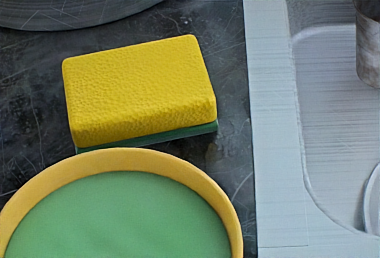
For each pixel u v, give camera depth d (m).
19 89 0.542
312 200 0.454
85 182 0.454
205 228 0.425
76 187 0.452
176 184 0.446
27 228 0.436
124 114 0.477
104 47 0.561
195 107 0.479
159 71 0.498
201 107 0.480
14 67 0.558
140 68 0.502
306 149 0.737
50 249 0.426
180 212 0.433
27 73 0.552
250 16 0.565
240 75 0.529
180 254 0.418
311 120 0.760
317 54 0.819
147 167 0.453
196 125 0.494
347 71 0.798
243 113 0.506
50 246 0.427
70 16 0.563
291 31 0.827
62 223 0.436
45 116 0.523
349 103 0.769
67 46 0.566
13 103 0.534
